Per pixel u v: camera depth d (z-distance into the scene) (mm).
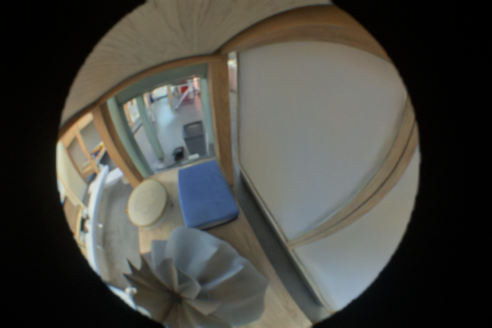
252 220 522
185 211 292
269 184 405
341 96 103
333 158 152
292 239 307
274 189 379
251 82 318
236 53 302
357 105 83
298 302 143
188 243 149
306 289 195
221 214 295
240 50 272
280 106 244
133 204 267
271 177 380
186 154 903
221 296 69
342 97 102
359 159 102
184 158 867
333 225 150
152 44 61
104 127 192
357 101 80
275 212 407
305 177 230
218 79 305
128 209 247
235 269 121
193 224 265
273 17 54
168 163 824
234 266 131
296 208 280
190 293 50
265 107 301
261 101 308
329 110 134
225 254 165
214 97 341
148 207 271
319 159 184
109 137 224
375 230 54
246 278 117
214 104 357
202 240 181
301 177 243
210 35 93
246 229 318
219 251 152
